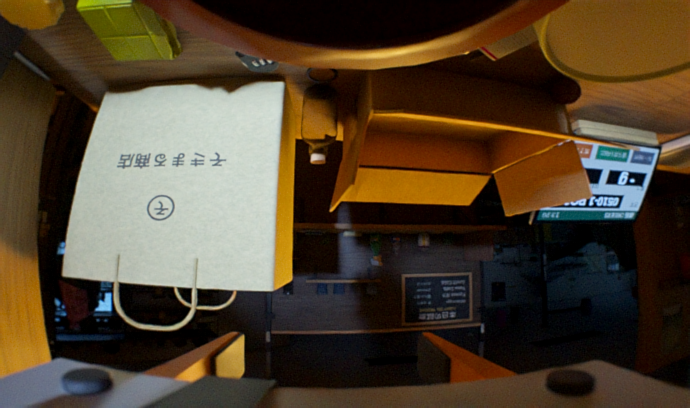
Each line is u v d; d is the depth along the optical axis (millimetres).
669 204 1600
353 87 325
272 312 1688
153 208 260
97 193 261
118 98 288
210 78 296
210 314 2901
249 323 3489
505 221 6321
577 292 6446
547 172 352
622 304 5048
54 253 1397
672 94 265
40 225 1273
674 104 286
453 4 57
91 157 270
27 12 136
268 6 59
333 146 1955
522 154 387
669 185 1447
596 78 115
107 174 266
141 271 246
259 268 251
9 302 185
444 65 277
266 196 267
